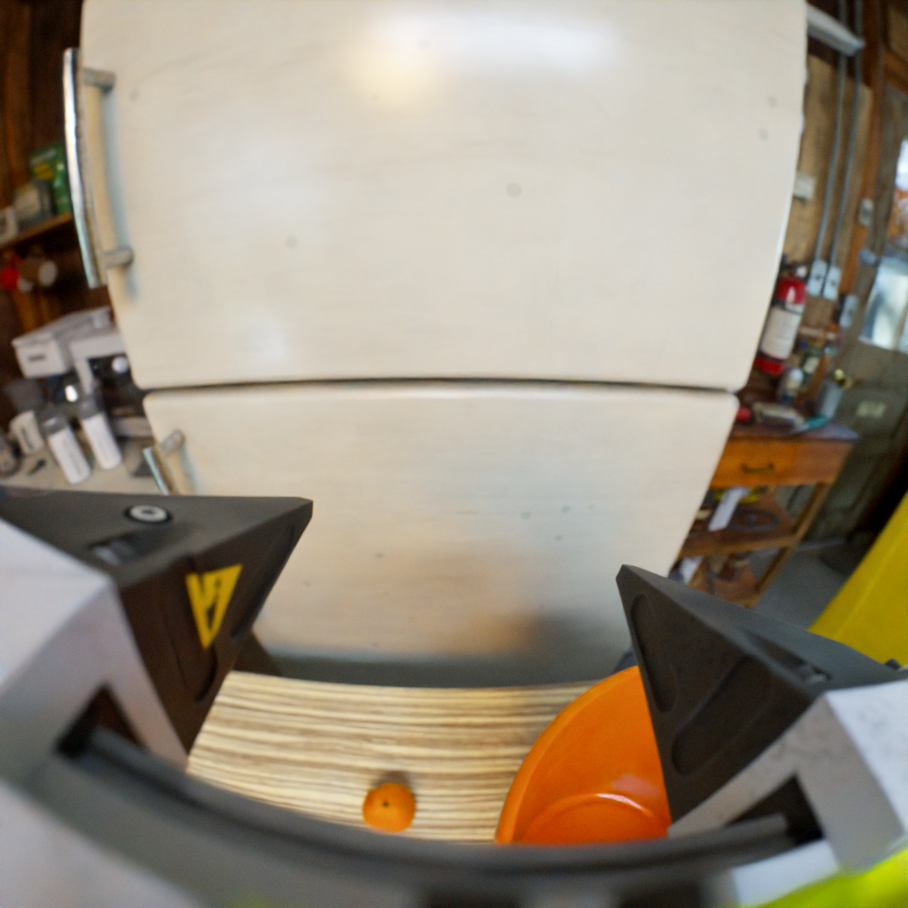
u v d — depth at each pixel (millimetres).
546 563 531
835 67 645
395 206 295
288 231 299
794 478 1012
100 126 216
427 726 442
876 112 644
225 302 328
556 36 217
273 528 72
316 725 429
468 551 512
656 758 306
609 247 316
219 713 420
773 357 1016
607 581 560
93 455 737
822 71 605
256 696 451
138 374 360
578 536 504
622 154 271
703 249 313
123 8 154
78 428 770
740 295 336
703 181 279
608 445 429
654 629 77
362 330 353
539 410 404
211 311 332
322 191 283
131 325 329
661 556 537
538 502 470
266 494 454
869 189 793
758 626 61
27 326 919
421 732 434
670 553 534
